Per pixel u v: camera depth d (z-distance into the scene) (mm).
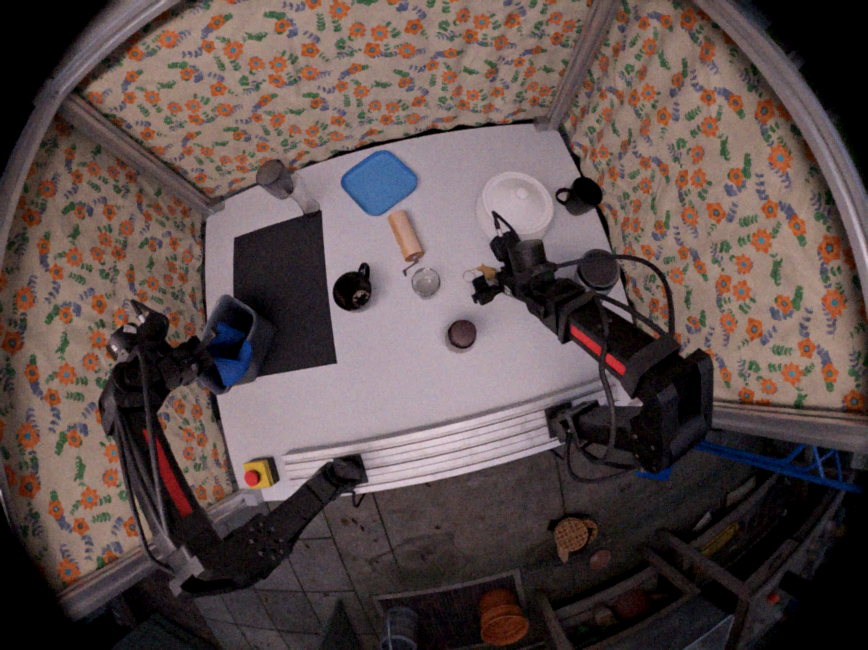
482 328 677
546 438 608
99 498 256
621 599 1064
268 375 670
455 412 657
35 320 203
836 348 164
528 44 464
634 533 1312
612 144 560
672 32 248
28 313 189
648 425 231
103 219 356
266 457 642
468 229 704
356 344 677
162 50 242
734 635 496
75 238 284
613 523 1326
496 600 1190
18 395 156
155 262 521
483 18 394
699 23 192
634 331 284
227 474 636
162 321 357
